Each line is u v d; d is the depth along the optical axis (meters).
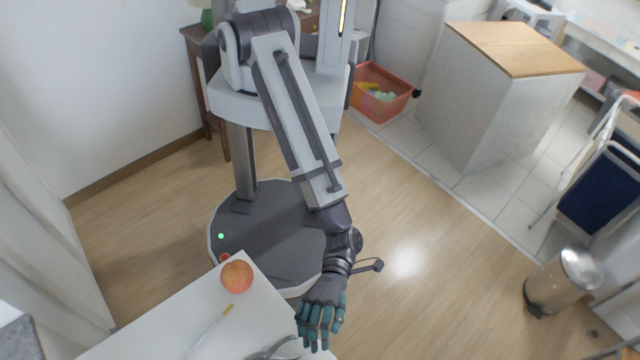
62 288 0.955
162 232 1.711
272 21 0.688
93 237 1.652
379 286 1.589
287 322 0.755
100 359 0.653
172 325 0.727
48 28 1.155
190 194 1.888
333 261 0.681
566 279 1.280
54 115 1.400
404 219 1.858
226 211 1.529
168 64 1.693
